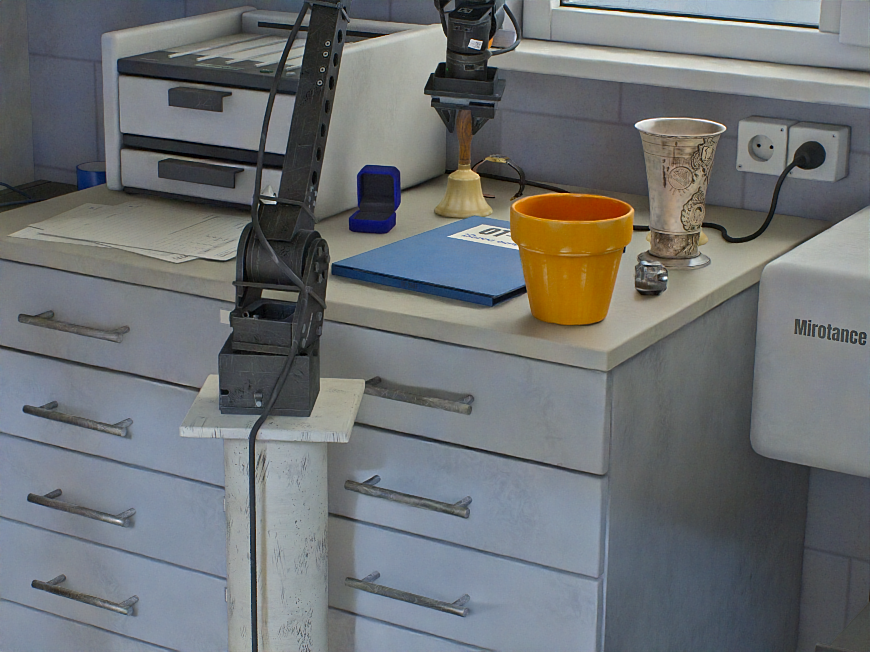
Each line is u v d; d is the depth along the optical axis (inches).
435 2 104.46
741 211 110.76
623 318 90.21
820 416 92.61
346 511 95.81
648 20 114.31
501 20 107.21
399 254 98.46
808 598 115.65
